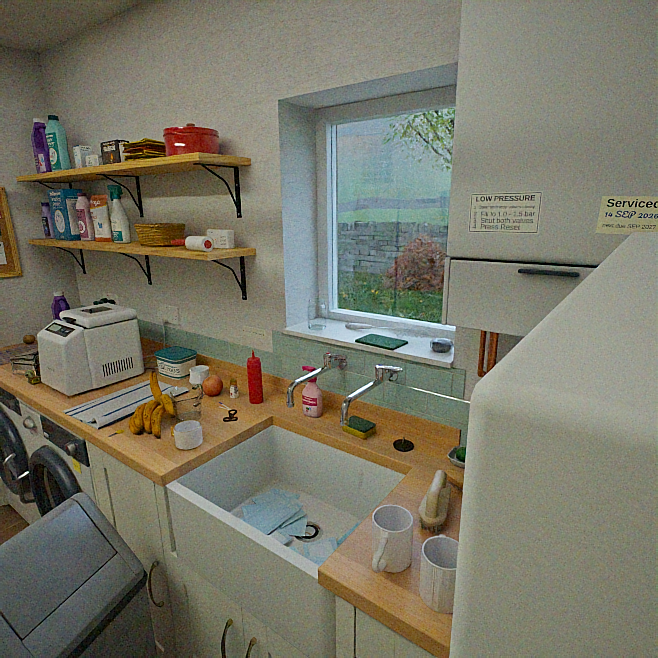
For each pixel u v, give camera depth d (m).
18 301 2.378
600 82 0.689
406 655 0.810
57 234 2.255
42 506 1.879
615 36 0.666
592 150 0.715
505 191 0.808
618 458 0.052
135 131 1.934
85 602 1.056
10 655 0.911
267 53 1.418
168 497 1.219
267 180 1.539
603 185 0.717
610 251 0.731
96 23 1.916
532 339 0.079
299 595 0.953
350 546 0.935
